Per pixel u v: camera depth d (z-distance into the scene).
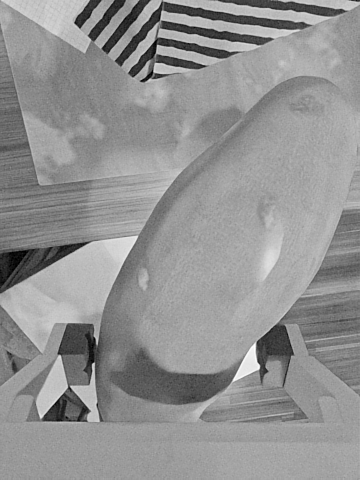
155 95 0.428
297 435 0.105
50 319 0.706
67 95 0.422
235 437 0.105
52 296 0.690
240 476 0.096
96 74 0.417
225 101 0.435
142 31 0.404
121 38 0.406
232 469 0.098
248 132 0.109
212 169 0.109
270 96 0.113
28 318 0.702
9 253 1.404
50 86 0.418
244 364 0.768
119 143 0.443
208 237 0.106
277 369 0.143
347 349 1.677
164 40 0.397
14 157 0.442
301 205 0.103
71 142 0.439
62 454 0.100
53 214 0.468
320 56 0.425
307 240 0.107
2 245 0.477
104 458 0.099
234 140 0.111
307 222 0.105
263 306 0.111
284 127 0.105
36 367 0.133
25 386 0.126
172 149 0.449
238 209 0.104
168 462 0.099
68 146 0.441
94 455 0.100
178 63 0.401
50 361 0.135
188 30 0.402
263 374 0.146
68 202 0.464
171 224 0.113
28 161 0.445
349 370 1.717
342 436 0.105
